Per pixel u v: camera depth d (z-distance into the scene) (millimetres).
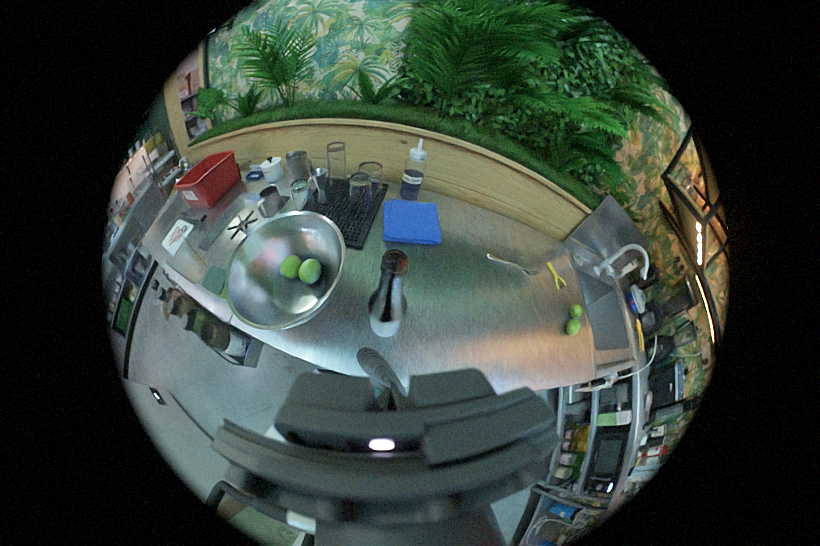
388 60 414
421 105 581
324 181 429
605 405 560
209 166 407
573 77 249
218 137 367
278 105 526
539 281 505
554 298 482
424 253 465
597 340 703
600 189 652
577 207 530
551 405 1000
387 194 569
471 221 580
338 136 487
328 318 332
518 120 552
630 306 596
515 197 591
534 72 318
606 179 472
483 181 571
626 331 512
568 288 525
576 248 651
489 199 629
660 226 525
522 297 456
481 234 555
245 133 411
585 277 661
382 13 195
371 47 353
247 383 716
